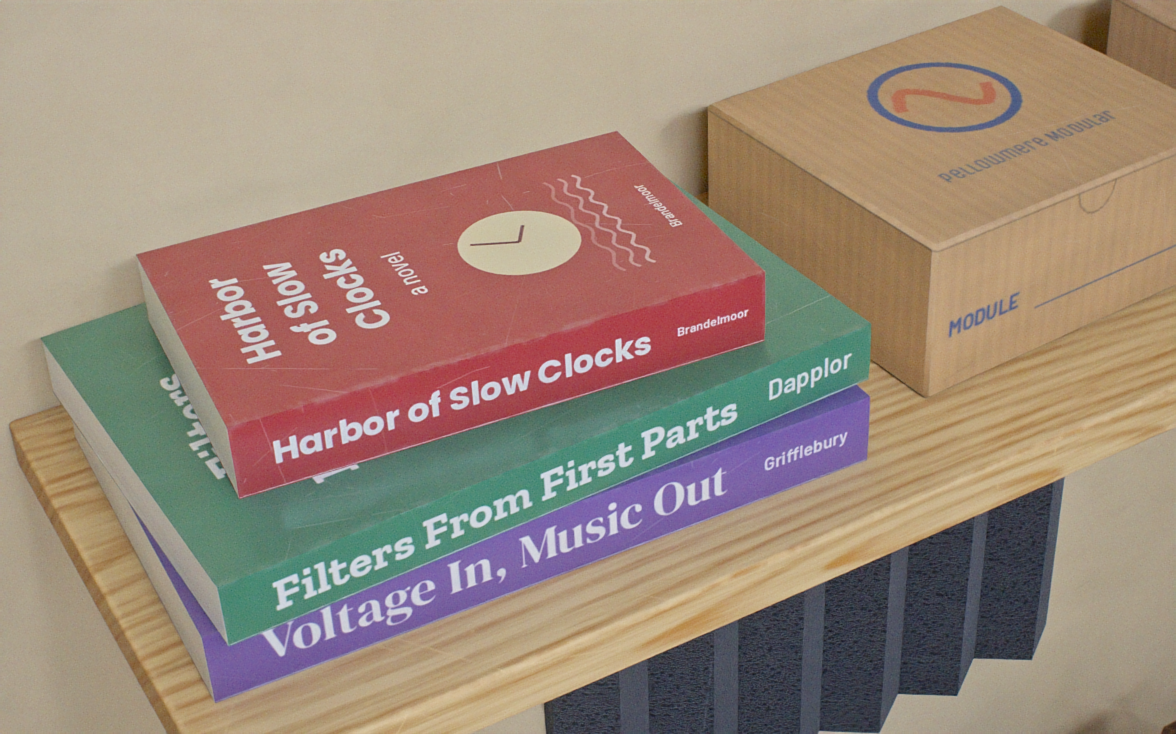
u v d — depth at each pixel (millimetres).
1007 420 672
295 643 577
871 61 765
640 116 779
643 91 774
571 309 605
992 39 777
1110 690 1163
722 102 741
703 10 770
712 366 622
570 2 737
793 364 627
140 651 594
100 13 645
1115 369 694
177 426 607
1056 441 663
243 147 696
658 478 615
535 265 627
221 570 549
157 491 580
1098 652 1136
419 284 621
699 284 614
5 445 704
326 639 582
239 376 582
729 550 621
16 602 738
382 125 721
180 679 582
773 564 618
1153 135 707
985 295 675
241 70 681
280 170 708
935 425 671
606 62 758
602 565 618
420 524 573
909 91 743
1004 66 757
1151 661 1171
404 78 716
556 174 676
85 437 641
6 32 631
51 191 666
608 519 613
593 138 696
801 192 706
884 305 685
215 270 633
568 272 623
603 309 604
